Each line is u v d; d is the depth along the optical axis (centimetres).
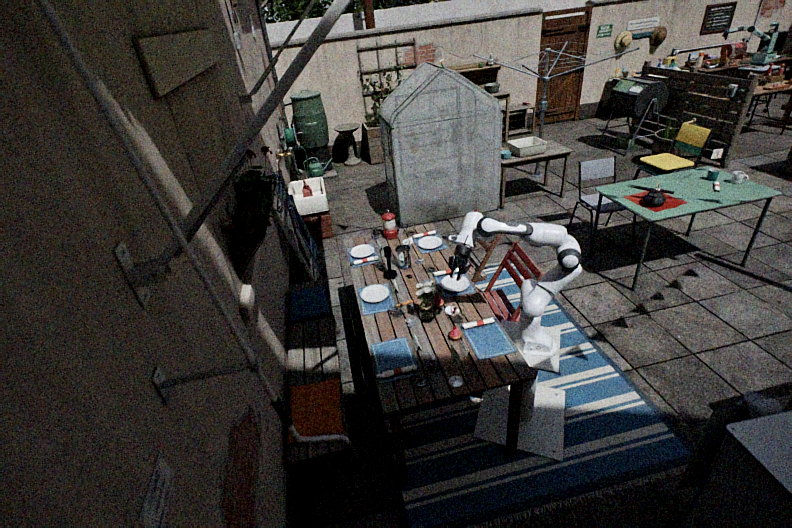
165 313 108.5
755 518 149.8
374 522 219.5
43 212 69.8
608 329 321.2
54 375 65.1
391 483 236.3
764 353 286.2
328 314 303.1
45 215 70.2
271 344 236.2
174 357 108.7
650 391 269.9
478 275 318.5
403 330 237.1
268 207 217.6
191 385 116.0
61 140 78.6
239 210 205.1
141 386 89.9
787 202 456.7
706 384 270.0
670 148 470.3
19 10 73.7
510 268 286.1
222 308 90.9
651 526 204.4
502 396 276.6
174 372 107.0
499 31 698.7
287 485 207.7
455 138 456.0
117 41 111.5
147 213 109.4
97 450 71.7
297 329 292.4
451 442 253.5
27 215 66.0
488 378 201.2
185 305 122.8
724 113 532.1
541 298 205.6
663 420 251.2
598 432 249.1
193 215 89.6
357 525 219.1
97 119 93.2
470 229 202.4
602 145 667.6
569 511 214.1
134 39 121.4
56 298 68.9
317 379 250.5
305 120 652.6
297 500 224.0
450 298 257.6
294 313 302.4
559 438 246.9
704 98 554.9
